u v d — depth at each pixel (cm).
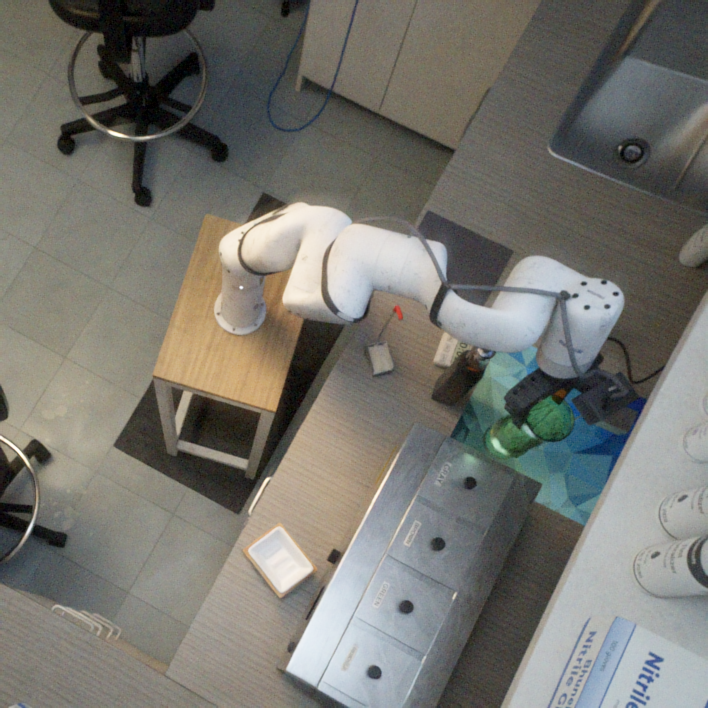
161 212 265.5
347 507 152.5
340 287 111.2
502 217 165.5
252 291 157.2
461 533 134.1
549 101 170.8
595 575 96.0
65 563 240.6
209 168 269.0
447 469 136.4
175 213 265.5
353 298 111.5
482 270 162.6
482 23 217.5
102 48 266.7
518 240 164.4
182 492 245.6
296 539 151.0
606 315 97.3
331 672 129.1
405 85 246.8
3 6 280.0
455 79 236.0
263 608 148.2
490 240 164.0
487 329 101.0
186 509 244.5
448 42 226.8
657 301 161.8
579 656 91.5
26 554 241.1
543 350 107.5
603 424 137.2
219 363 173.4
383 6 227.4
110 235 263.6
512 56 172.8
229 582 149.2
